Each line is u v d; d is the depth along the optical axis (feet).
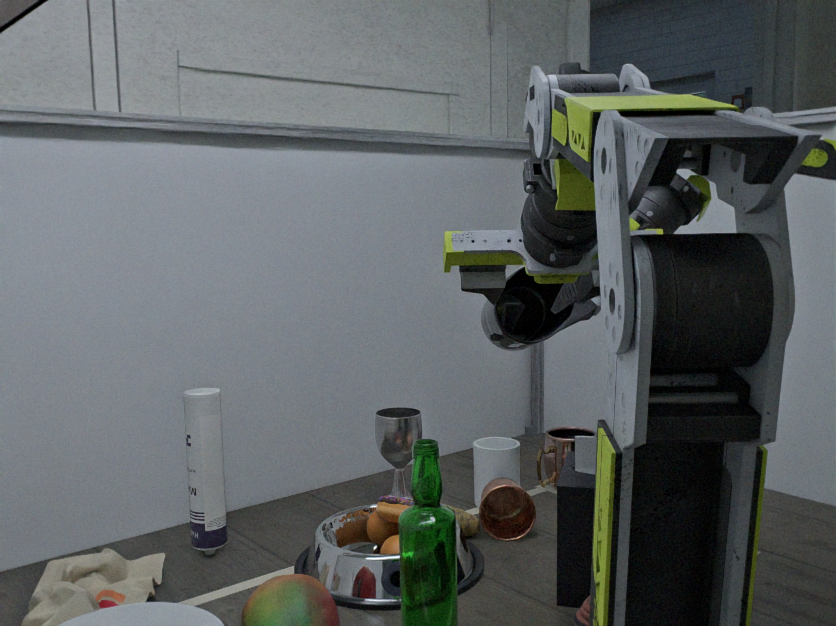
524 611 3.126
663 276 1.061
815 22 8.146
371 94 4.931
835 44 8.437
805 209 4.154
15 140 3.462
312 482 4.566
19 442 3.572
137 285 3.845
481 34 5.434
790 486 4.349
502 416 5.497
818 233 4.115
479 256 2.268
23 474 3.593
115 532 3.877
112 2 3.988
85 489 3.771
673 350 1.083
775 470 4.405
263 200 4.227
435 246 4.996
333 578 3.278
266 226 4.251
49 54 3.801
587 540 3.101
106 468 3.824
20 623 3.103
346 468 4.708
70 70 3.864
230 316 4.163
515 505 4.059
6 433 3.535
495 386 5.430
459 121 5.345
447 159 4.999
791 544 3.708
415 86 5.099
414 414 4.367
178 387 4.017
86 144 3.646
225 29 4.323
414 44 5.099
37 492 3.637
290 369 4.415
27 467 3.602
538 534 3.876
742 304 1.055
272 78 4.516
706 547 1.307
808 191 4.134
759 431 1.105
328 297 4.531
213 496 3.630
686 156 1.410
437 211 4.983
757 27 8.150
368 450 4.798
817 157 2.499
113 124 3.650
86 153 3.649
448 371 5.150
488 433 5.425
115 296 3.784
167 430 4.000
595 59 17.716
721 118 1.212
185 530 4.006
